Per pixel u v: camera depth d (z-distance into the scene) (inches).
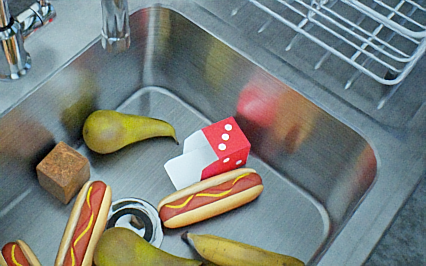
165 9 35.81
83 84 34.91
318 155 33.47
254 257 30.64
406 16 34.51
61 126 35.17
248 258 30.59
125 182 35.86
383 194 28.44
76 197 35.19
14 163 33.34
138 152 37.13
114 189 35.56
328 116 31.49
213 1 36.25
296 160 34.93
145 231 33.96
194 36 35.58
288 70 32.85
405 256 26.71
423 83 32.83
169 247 33.49
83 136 36.34
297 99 32.40
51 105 33.48
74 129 36.37
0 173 32.79
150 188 35.66
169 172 36.26
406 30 28.55
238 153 35.36
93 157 36.84
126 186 35.70
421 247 26.99
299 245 33.74
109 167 36.44
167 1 35.82
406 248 26.94
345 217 31.97
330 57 33.80
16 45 30.68
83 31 34.22
